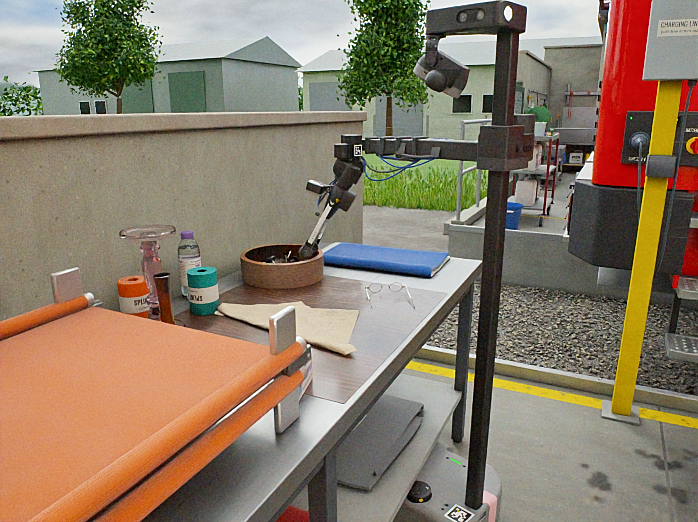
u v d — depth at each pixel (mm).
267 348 892
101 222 1278
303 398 956
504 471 1822
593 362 3676
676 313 2510
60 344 908
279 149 1927
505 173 1185
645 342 3965
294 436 844
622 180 2305
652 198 1892
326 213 1480
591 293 5020
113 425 672
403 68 25404
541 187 8432
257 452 804
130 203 1351
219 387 766
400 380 2000
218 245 1684
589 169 2993
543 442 1980
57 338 932
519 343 3990
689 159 2145
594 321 4380
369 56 24459
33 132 1077
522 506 1657
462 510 1424
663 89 1794
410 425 1685
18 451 618
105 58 28655
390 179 13209
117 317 1028
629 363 2068
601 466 1839
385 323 1289
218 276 1702
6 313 1091
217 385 772
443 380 2447
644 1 2105
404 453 1571
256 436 844
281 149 1938
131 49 29143
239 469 765
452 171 14854
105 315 1038
